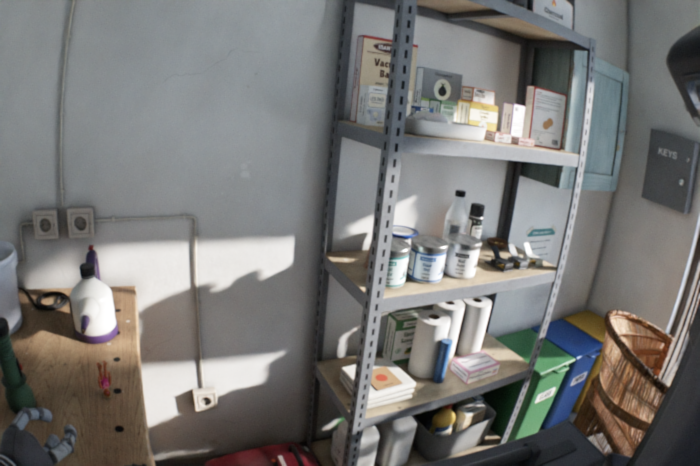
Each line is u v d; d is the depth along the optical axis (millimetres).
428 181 1609
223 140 1270
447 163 1622
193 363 1435
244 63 1224
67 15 945
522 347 1908
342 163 1450
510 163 1748
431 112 1371
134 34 1059
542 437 461
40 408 488
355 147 1452
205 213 1311
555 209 1968
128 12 1029
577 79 1489
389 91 1070
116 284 1248
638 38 1852
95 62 1034
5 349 594
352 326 1661
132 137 1151
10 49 888
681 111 1680
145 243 1256
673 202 1721
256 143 1314
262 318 1495
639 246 2014
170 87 1156
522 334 2027
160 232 1267
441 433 1680
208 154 1263
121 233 1214
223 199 1322
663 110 1791
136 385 820
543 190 1892
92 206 1149
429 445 1655
